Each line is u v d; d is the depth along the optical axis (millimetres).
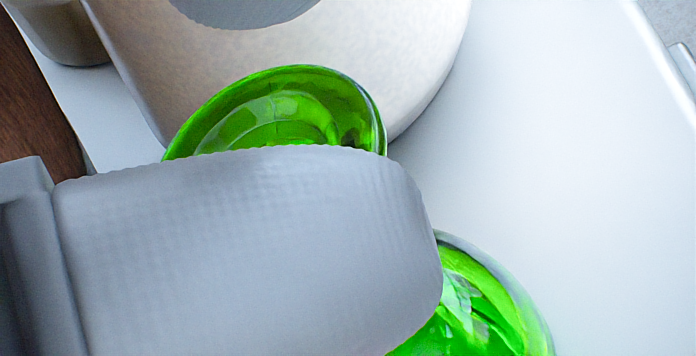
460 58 281
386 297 119
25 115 244
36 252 115
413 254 122
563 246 246
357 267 118
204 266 115
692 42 1349
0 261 126
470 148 267
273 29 242
